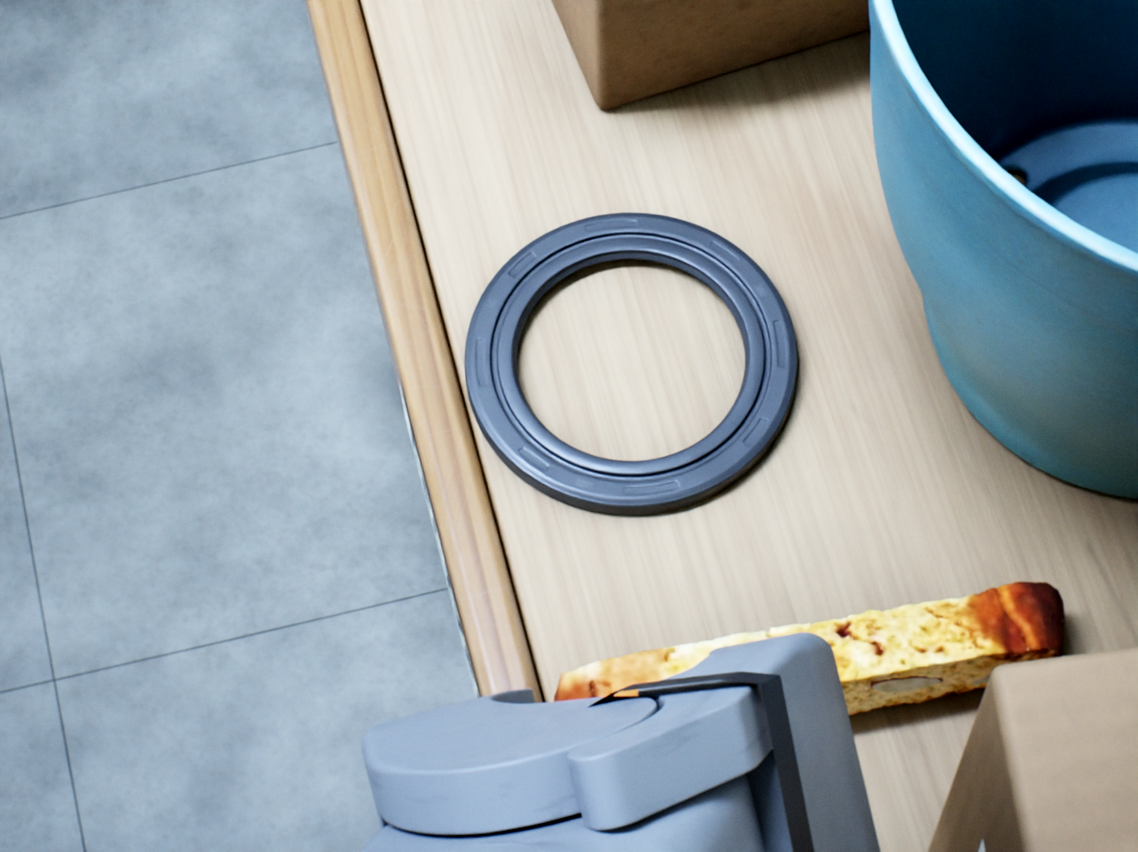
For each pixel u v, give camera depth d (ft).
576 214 2.357
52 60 5.388
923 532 2.187
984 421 2.213
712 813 1.304
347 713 4.631
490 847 1.249
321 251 5.135
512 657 2.135
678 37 2.347
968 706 2.104
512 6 2.479
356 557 4.791
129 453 4.911
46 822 4.529
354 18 2.476
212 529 4.826
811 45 2.437
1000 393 2.085
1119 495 2.182
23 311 5.077
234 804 4.544
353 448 4.909
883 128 1.938
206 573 4.779
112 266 5.126
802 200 2.360
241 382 4.986
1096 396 1.905
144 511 4.847
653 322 2.298
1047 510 2.194
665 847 1.269
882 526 2.191
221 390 4.978
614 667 2.049
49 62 5.386
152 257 5.135
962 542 2.181
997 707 1.601
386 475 4.878
